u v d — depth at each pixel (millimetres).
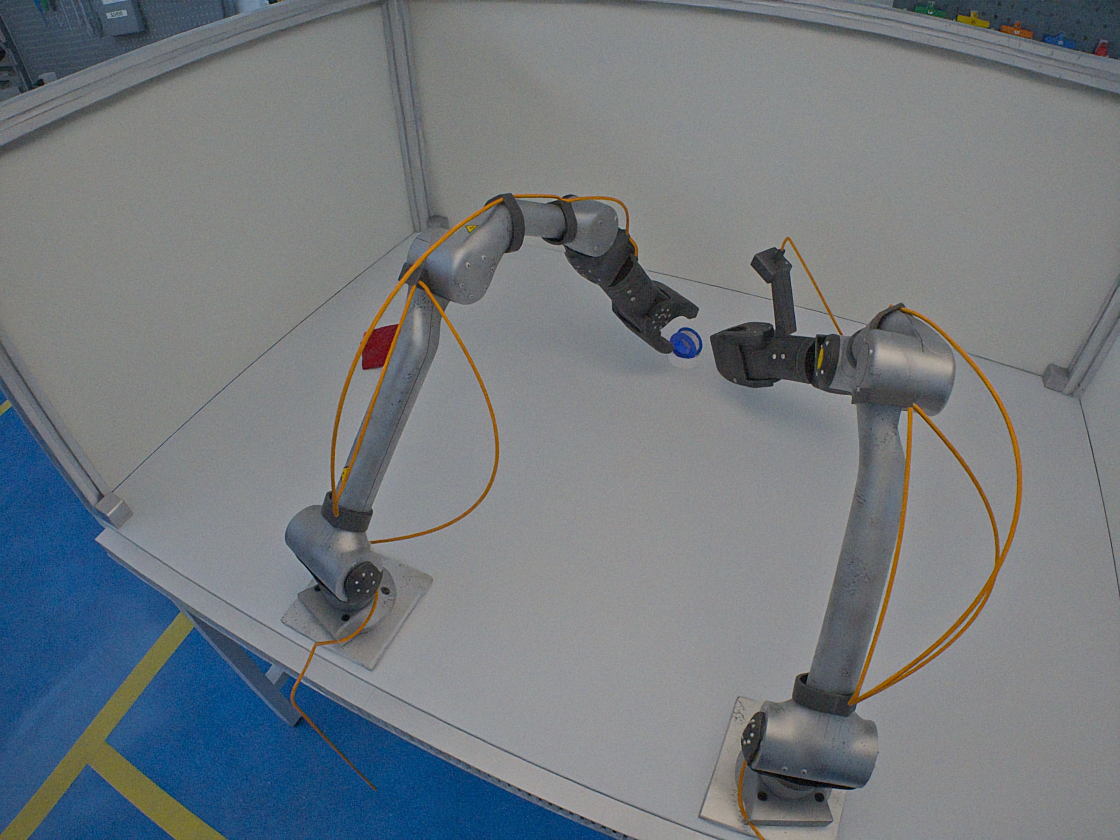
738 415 1022
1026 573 782
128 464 934
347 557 660
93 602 1756
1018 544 818
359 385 1090
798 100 988
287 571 816
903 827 566
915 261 1079
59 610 1726
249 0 2378
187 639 1685
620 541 849
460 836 1335
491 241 627
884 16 807
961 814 567
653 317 940
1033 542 819
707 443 977
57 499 2062
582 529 865
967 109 869
